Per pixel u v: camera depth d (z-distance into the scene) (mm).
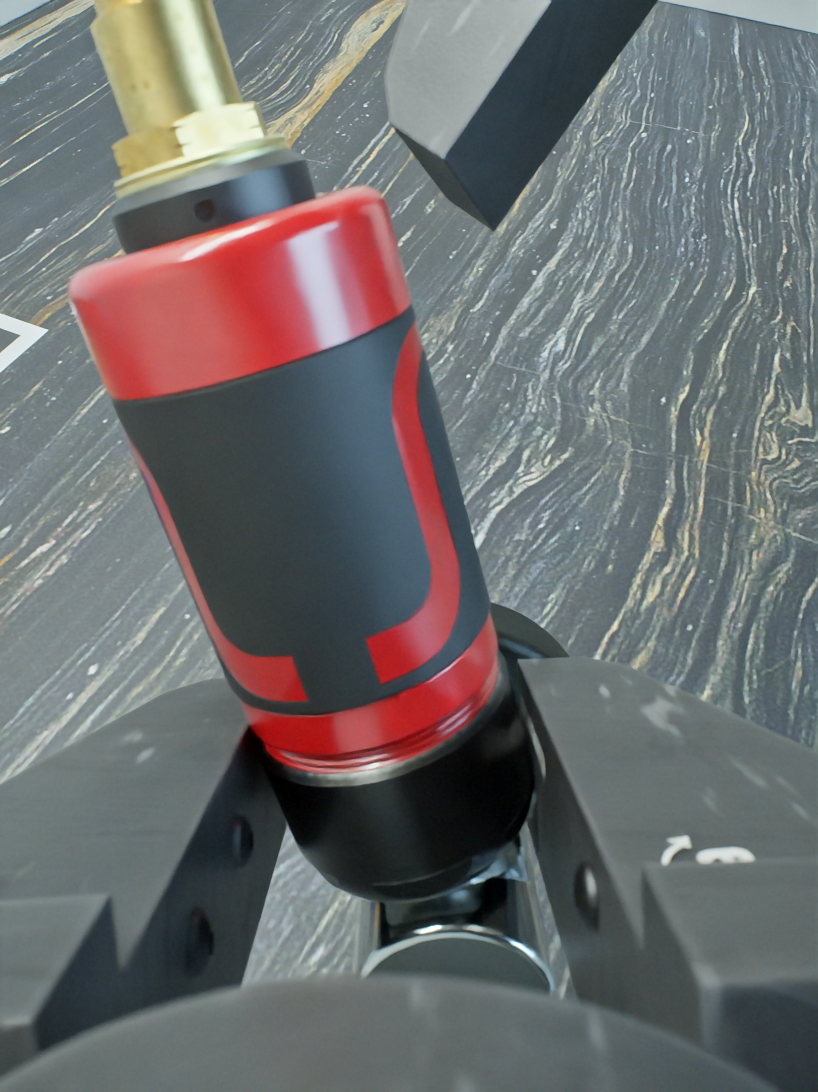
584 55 124
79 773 100
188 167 82
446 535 98
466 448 440
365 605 93
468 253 550
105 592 375
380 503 90
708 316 520
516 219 578
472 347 491
